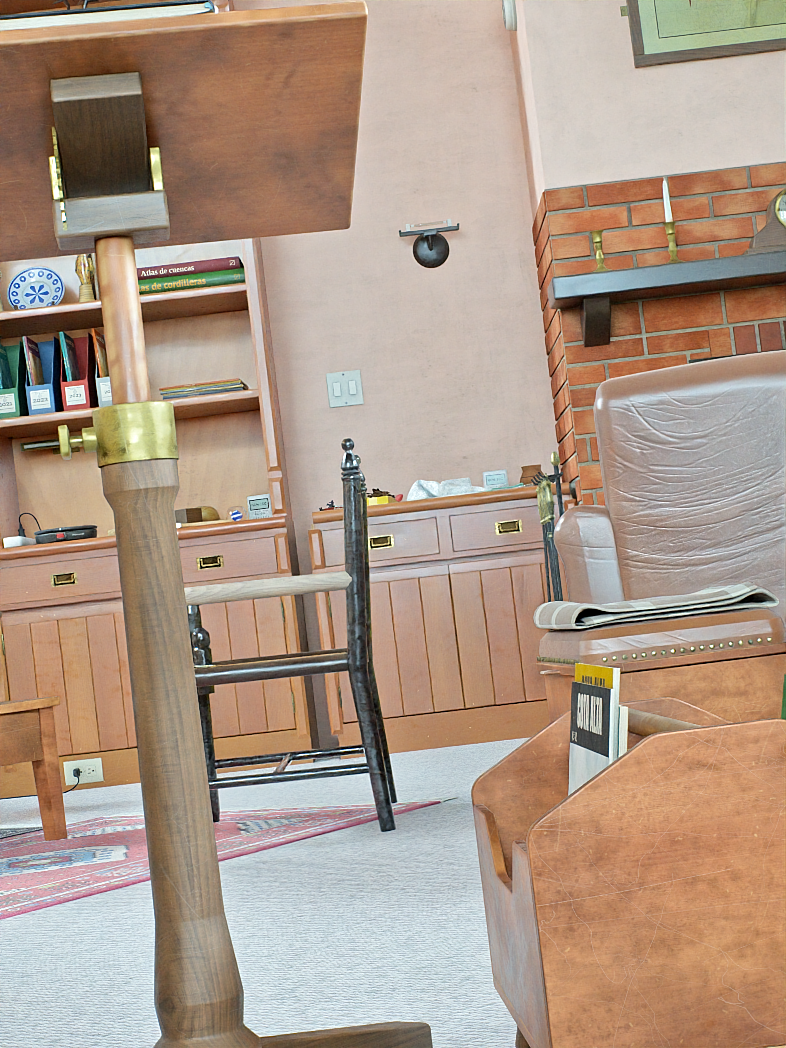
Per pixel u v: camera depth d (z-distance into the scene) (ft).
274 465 20.596
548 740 6.355
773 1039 4.946
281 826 14.209
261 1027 7.311
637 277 19.349
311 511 21.889
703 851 4.958
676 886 4.949
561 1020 4.916
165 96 5.641
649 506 12.684
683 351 19.976
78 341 21.537
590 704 5.664
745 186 20.019
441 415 21.921
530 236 21.993
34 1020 7.965
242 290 20.704
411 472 21.898
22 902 11.608
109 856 13.547
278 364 21.955
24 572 20.405
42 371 21.527
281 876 11.574
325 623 20.334
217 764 14.966
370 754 13.279
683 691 10.909
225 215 6.262
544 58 20.103
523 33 20.378
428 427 21.917
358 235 22.006
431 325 21.961
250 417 21.908
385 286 21.982
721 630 10.941
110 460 5.703
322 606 20.341
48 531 20.467
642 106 20.077
